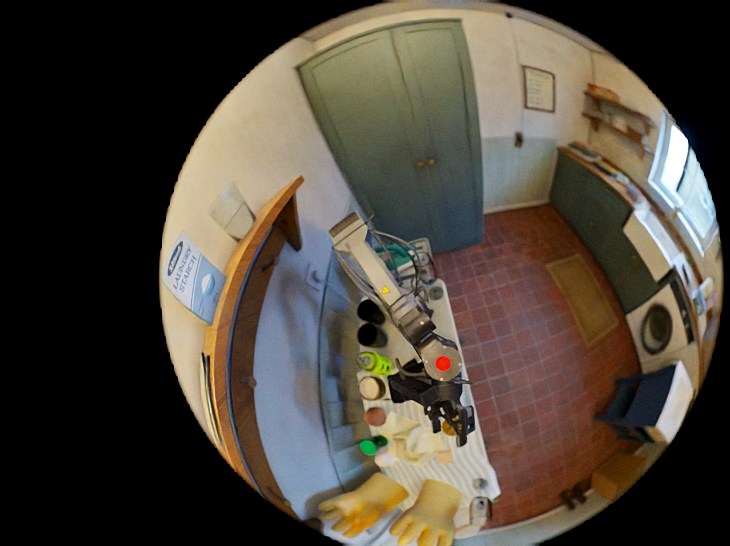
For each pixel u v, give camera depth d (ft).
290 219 1.243
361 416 1.754
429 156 3.182
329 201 2.471
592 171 3.439
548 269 5.183
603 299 4.178
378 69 1.293
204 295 0.258
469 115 2.461
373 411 1.353
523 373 3.793
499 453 2.711
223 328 0.303
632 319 3.231
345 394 1.689
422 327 1.023
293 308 1.392
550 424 2.832
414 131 2.632
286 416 0.745
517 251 5.794
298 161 1.559
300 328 1.417
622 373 2.773
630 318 3.331
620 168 3.102
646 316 2.469
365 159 2.907
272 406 0.665
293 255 1.532
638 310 2.951
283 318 1.213
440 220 4.801
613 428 1.718
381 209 4.100
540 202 6.836
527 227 6.317
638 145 1.515
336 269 2.415
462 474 0.990
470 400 1.473
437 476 1.002
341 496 0.408
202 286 0.247
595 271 4.772
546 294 4.789
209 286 0.304
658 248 1.838
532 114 3.445
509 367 3.961
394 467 1.090
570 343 3.865
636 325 3.017
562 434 2.537
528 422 3.043
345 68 1.028
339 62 0.838
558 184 5.582
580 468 1.529
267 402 0.638
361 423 1.671
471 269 5.723
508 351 4.190
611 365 3.078
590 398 2.831
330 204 2.499
